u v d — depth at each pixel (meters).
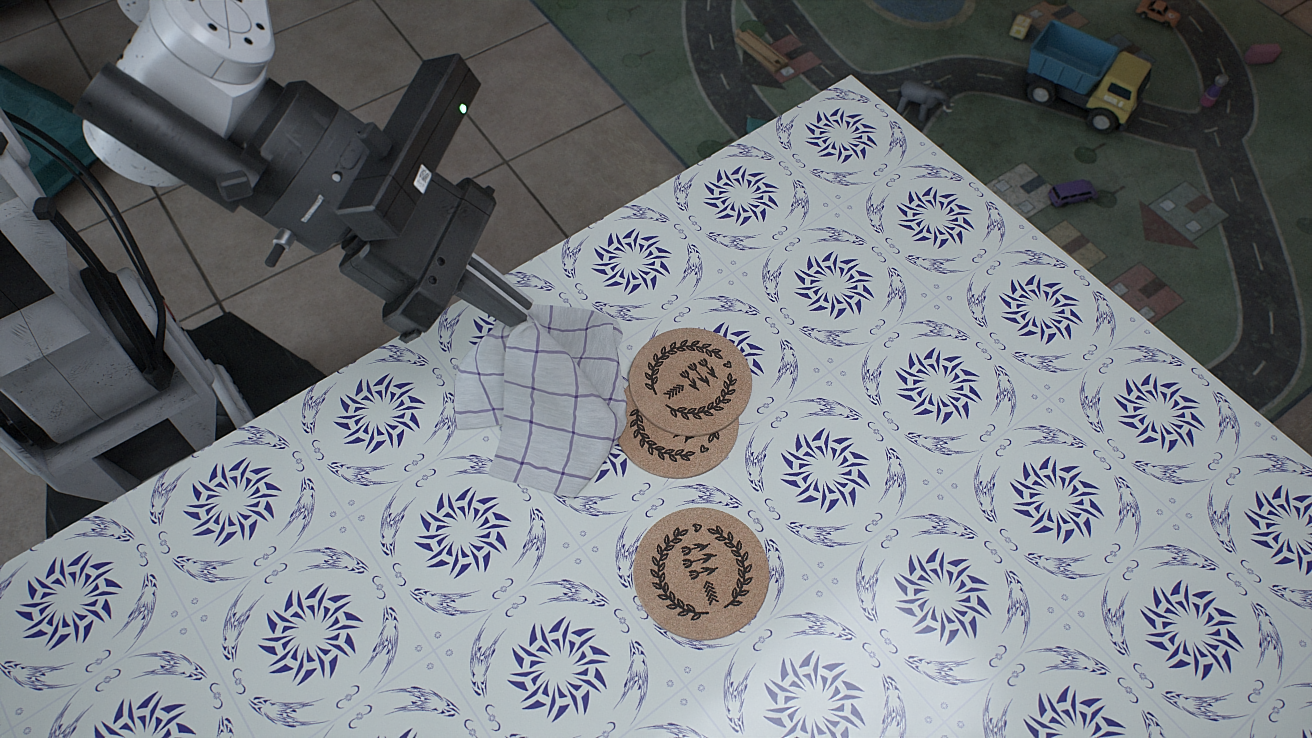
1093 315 0.835
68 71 2.075
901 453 0.765
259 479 0.745
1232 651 0.691
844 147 0.928
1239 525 0.739
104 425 1.033
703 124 2.019
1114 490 0.752
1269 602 0.709
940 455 0.765
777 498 0.744
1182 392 0.798
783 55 2.127
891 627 0.695
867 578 0.713
